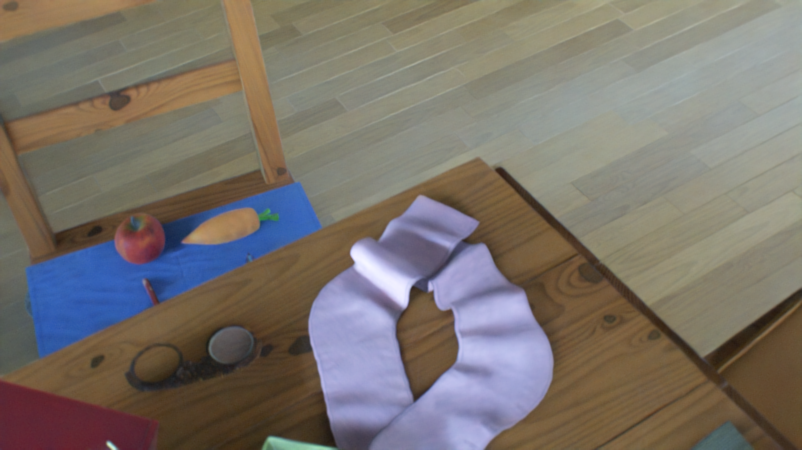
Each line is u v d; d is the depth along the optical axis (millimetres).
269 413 781
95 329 1228
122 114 1265
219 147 2168
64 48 2493
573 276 865
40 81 2395
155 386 804
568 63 2312
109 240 1343
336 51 2408
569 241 937
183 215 1370
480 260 868
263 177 1418
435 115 2202
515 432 754
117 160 2158
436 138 2143
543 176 2033
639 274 1822
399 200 950
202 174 2106
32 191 1278
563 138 2116
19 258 1956
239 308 863
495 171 1015
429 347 818
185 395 799
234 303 867
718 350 1147
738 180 1987
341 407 773
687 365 789
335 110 2238
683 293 1782
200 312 862
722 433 738
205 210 1375
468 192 952
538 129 2144
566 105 2198
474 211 932
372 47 2410
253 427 773
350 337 828
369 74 2330
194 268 1294
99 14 1174
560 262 880
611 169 2035
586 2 2495
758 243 1860
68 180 2119
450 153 2104
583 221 1931
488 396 776
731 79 2228
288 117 2230
